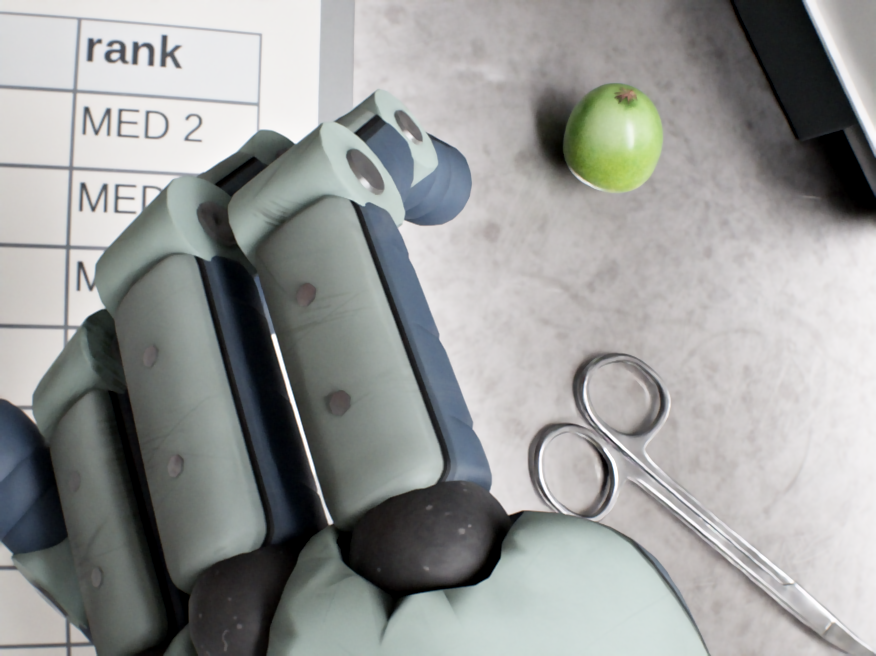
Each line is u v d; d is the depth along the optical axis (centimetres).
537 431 29.7
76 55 25.0
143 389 10.6
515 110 29.9
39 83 24.6
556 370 30.0
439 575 8.5
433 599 8.3
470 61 29.4
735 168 32.7
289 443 10.2
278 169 10.7
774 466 32.8
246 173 12.8
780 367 33.1
